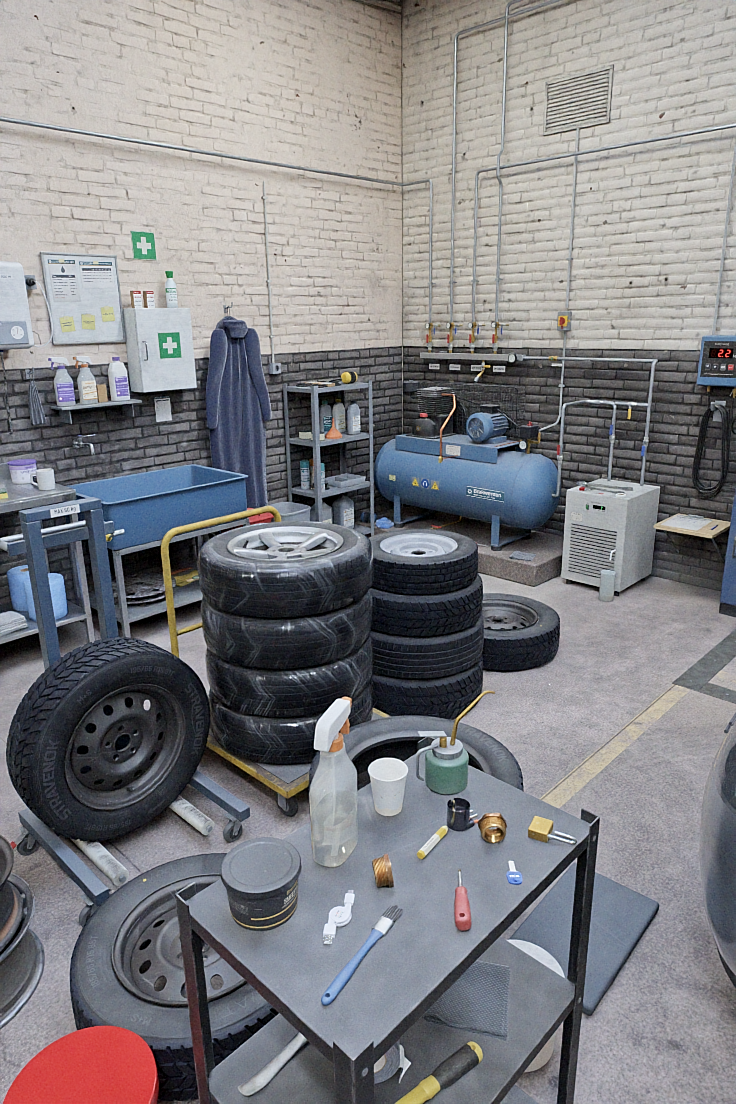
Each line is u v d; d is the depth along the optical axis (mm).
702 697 3324
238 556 2508
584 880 1273
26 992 1907
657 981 1917
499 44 4769
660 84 4165
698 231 4200
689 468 4542
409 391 5337
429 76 5178
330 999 945
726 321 4206
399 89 5347
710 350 4213
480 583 3200
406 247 5653
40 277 3833
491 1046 1269
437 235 5436
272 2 4479
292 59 4654
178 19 4083
